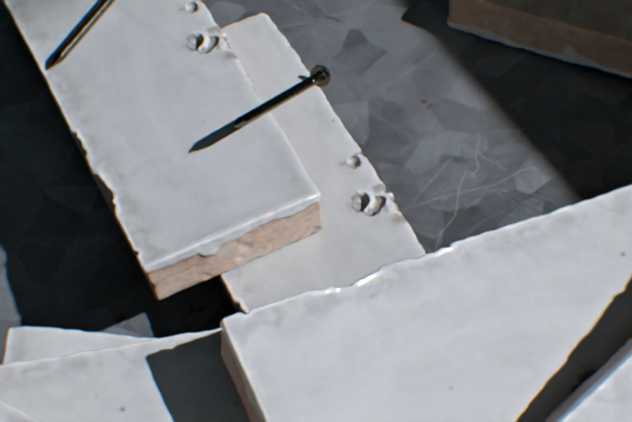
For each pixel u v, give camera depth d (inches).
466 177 19.80
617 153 19.91
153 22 19.87
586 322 15.49
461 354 15.15
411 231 18.16
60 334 16.43
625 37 20.08
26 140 20.48
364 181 18.66
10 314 18.94
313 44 21.21
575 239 15.93
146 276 17.85
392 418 14.74
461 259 15.65
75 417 15.38
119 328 18.76
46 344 16.38
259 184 17.97
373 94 20.66
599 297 15.65
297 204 17.76
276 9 21.61
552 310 15.50
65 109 19.16
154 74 19.28
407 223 18.24
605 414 14.41
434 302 15.38
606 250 15.92
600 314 15.56
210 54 19.38
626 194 16.27
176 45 19.55
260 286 17.90
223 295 18.96
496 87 20.63
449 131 20.24
